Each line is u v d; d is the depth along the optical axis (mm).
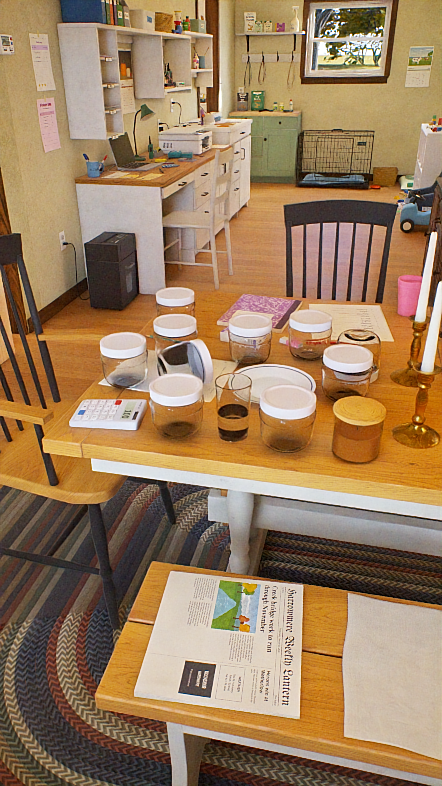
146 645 1144
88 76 3737
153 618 1199
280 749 1062
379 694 1050
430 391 1384
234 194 6099
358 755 979
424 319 1363
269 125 7895
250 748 1437
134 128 4690
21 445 1749
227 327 1661
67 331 1890
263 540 1972
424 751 967
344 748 979
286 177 8213
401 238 5606
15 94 3311
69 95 3815
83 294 4310
